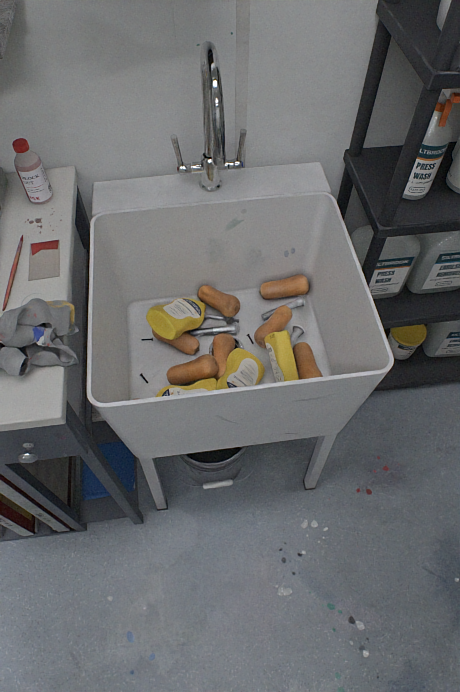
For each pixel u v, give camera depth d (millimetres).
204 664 1366
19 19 846
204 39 923
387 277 1321
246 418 980
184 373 1159
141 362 1240
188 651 1384
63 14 850
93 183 1142
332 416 1045
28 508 1261
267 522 1578
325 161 1209
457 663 1363
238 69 980
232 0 870
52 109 998
